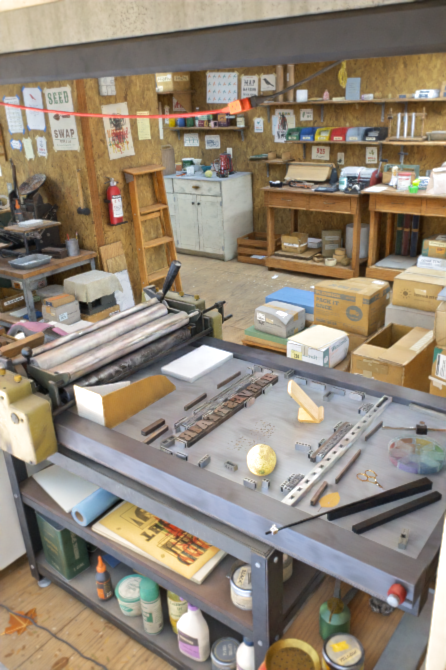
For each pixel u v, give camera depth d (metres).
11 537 2.279
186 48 0.749
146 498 1.613
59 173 4.613
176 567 1.695
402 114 5.144
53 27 0.880
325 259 5.648
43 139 4.587
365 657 1.445
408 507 1.336
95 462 1.771
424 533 1.279
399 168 5.545
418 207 4.918
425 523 1.308
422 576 1.157
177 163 6.849
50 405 1.720
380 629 1.517
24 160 4.825
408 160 5.469
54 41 0.889
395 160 5.542
